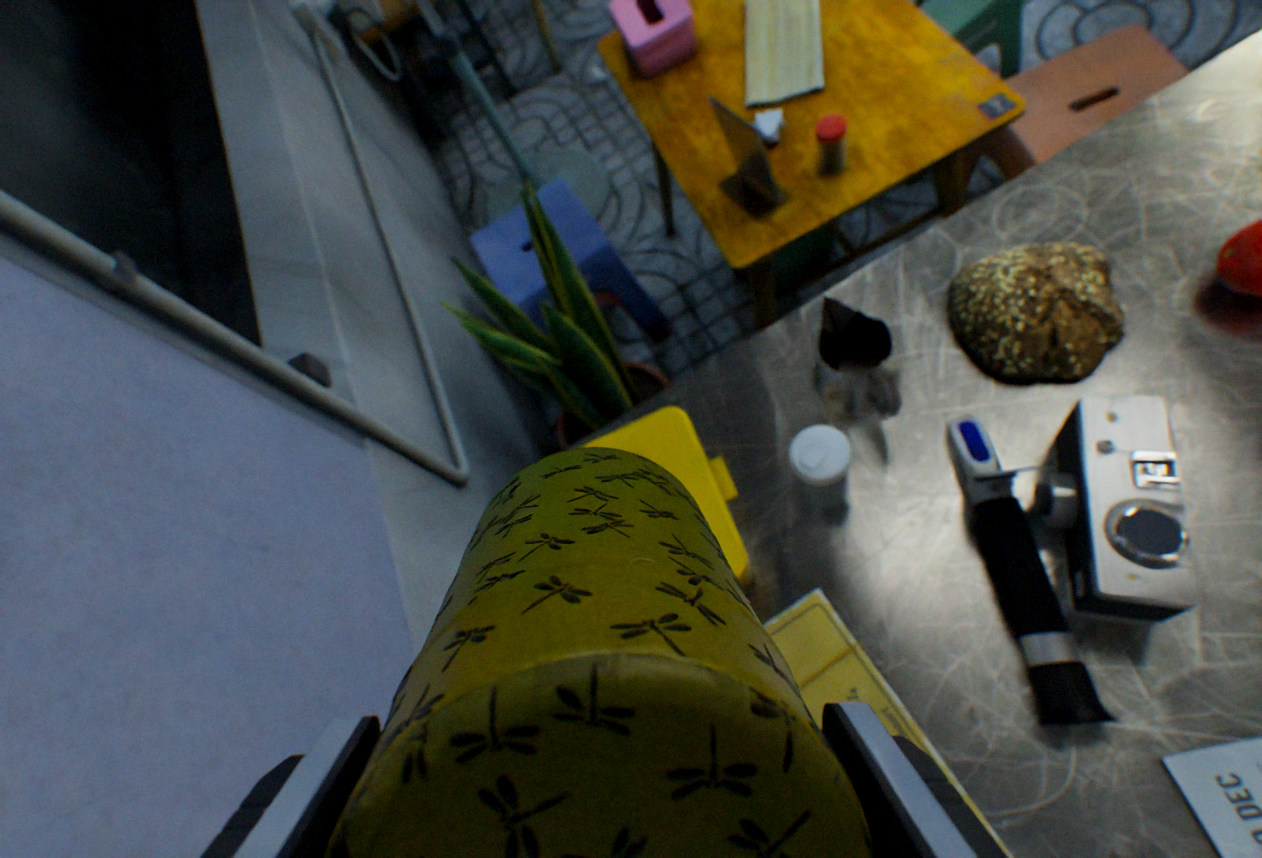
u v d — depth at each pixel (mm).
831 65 1040
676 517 152
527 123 2025
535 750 85
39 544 341
